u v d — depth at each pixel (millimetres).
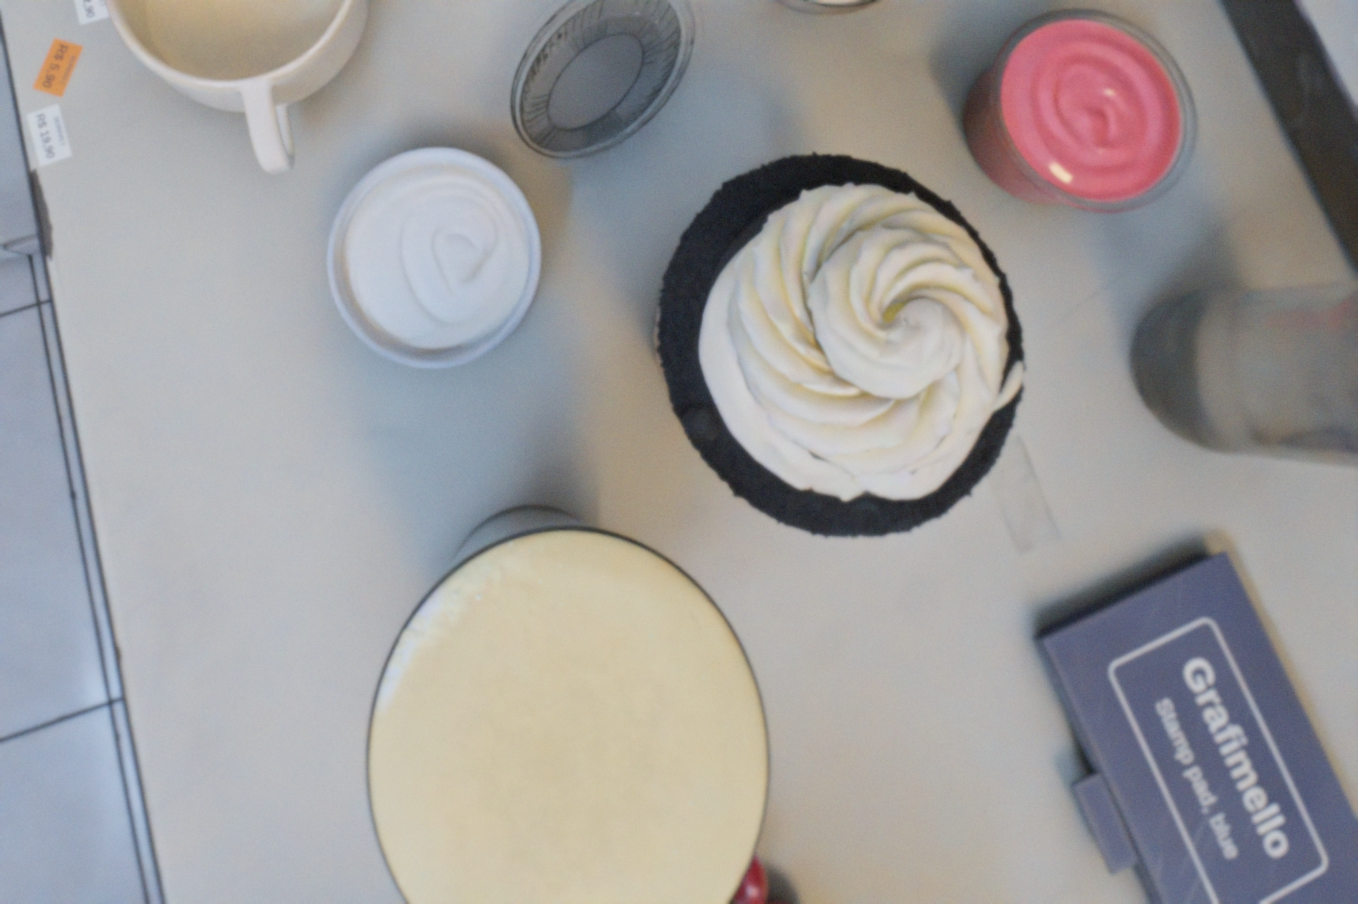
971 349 271
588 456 408
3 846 1121
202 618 387
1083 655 384
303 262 423
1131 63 416
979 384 269
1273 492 415
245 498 399
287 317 417
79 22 445
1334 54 459
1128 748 377
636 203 435
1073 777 385
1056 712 391
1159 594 391
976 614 399
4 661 1168
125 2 399
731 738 249
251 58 437
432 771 244
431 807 242
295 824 371
